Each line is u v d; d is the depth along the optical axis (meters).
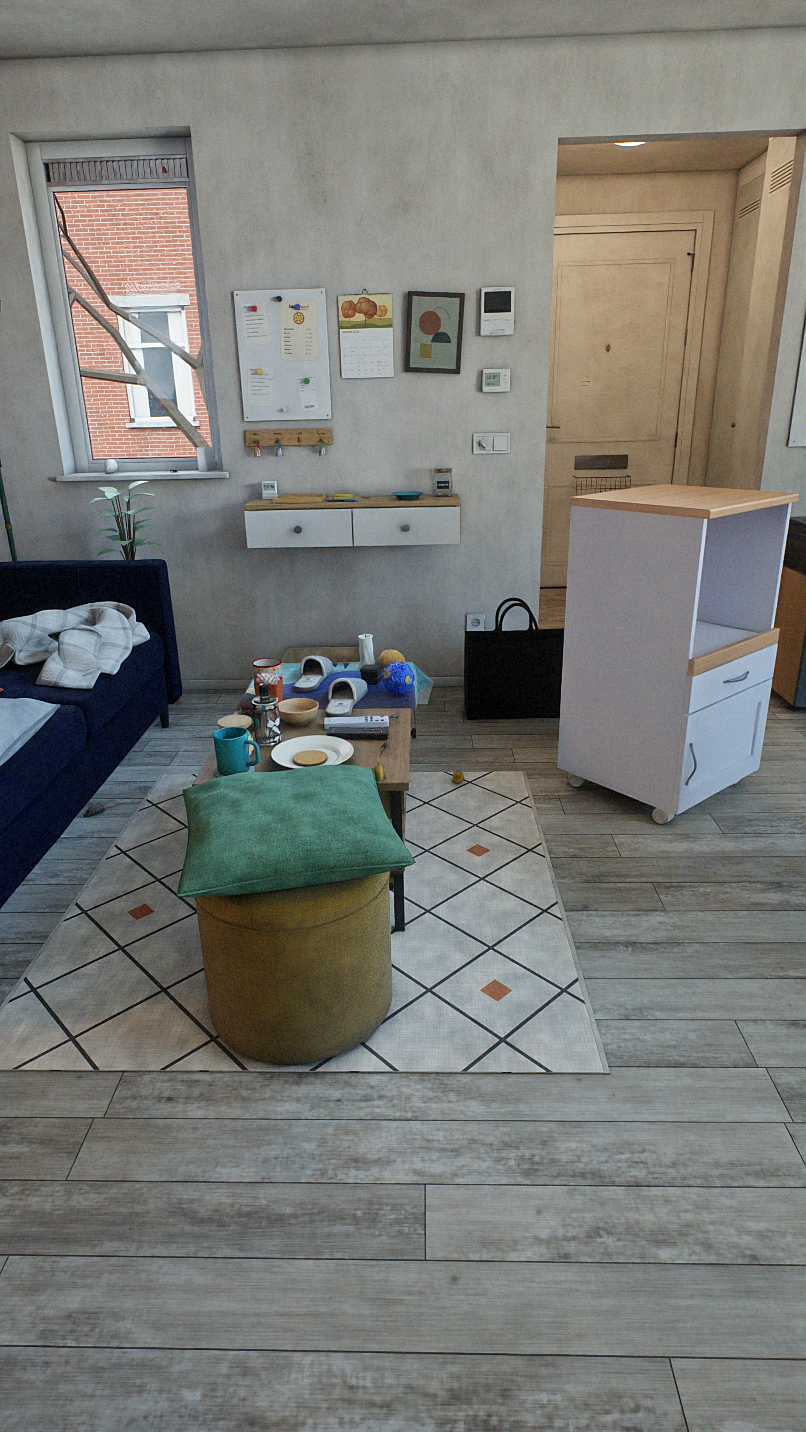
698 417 5.147
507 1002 1.777
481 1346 1.140
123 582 3.085
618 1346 1.136
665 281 4.883
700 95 2.915
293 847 1.472
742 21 2.783
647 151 4.262
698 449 5.215
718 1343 1.136
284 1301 1.203
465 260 3.124
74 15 2.619
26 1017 1.769
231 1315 1.186
